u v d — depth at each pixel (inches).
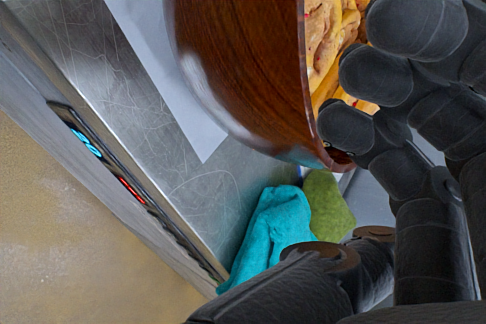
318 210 19.29
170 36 7.81
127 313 55.00
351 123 3.53
